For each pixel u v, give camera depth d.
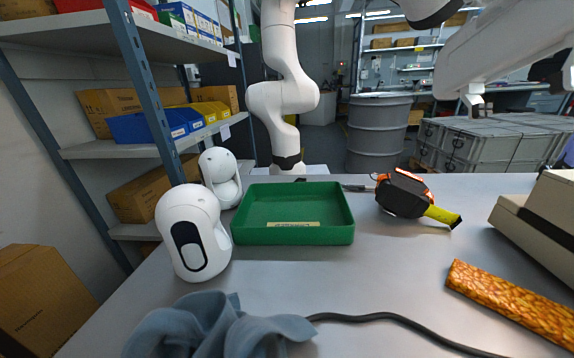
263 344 0.112
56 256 0.524
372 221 0.353
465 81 0.250
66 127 0.715
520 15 0.191
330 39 6.590
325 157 2.862
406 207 0.338
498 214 0.302
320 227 0.290
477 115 0.243
